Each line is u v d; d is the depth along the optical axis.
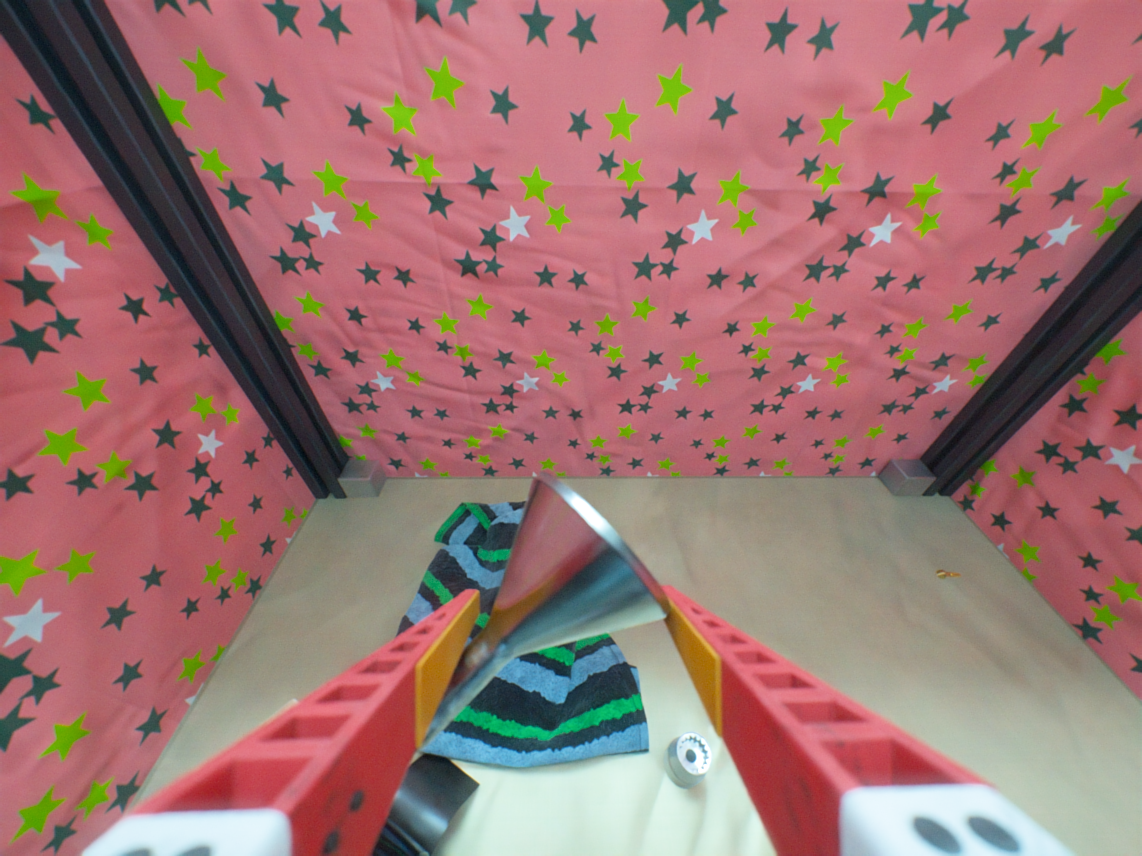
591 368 0.433
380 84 0.275
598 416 0.479
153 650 0.312
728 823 0.295
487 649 0.120
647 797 0.305
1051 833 0.296
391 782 0.075
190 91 0.276
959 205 0.334
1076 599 0.407
